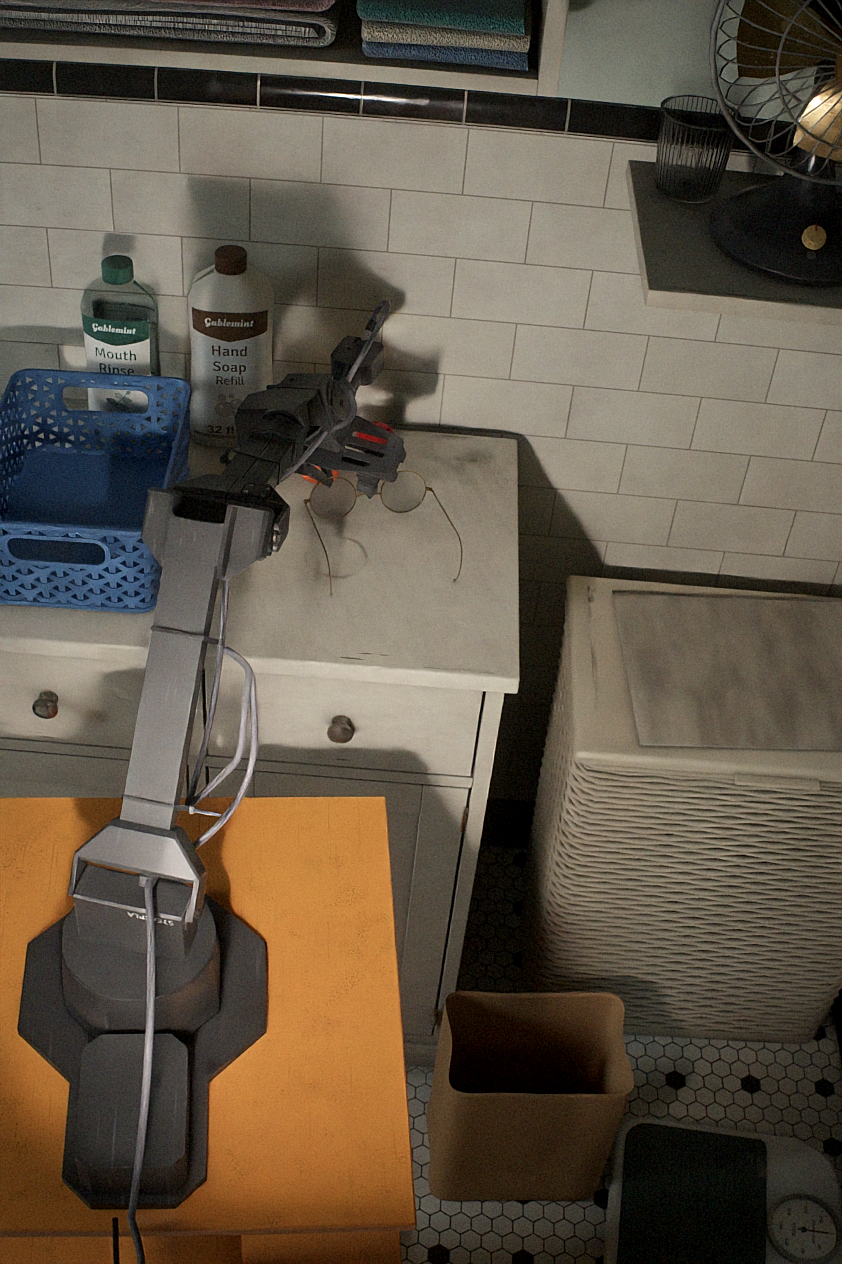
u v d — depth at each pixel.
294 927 1.293
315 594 1.559
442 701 1.533
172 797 1.131
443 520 1.662
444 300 1.693
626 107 1.512
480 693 1.522
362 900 1.319
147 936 1.088
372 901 1.319
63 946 1.165
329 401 1.432
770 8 1.184
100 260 1.676
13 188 1.616
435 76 1.317
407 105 1.518
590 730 1.691
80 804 1.376
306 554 1.604
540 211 1.610
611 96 1.513
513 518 1.674
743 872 1.828
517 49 1.308
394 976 1.263
